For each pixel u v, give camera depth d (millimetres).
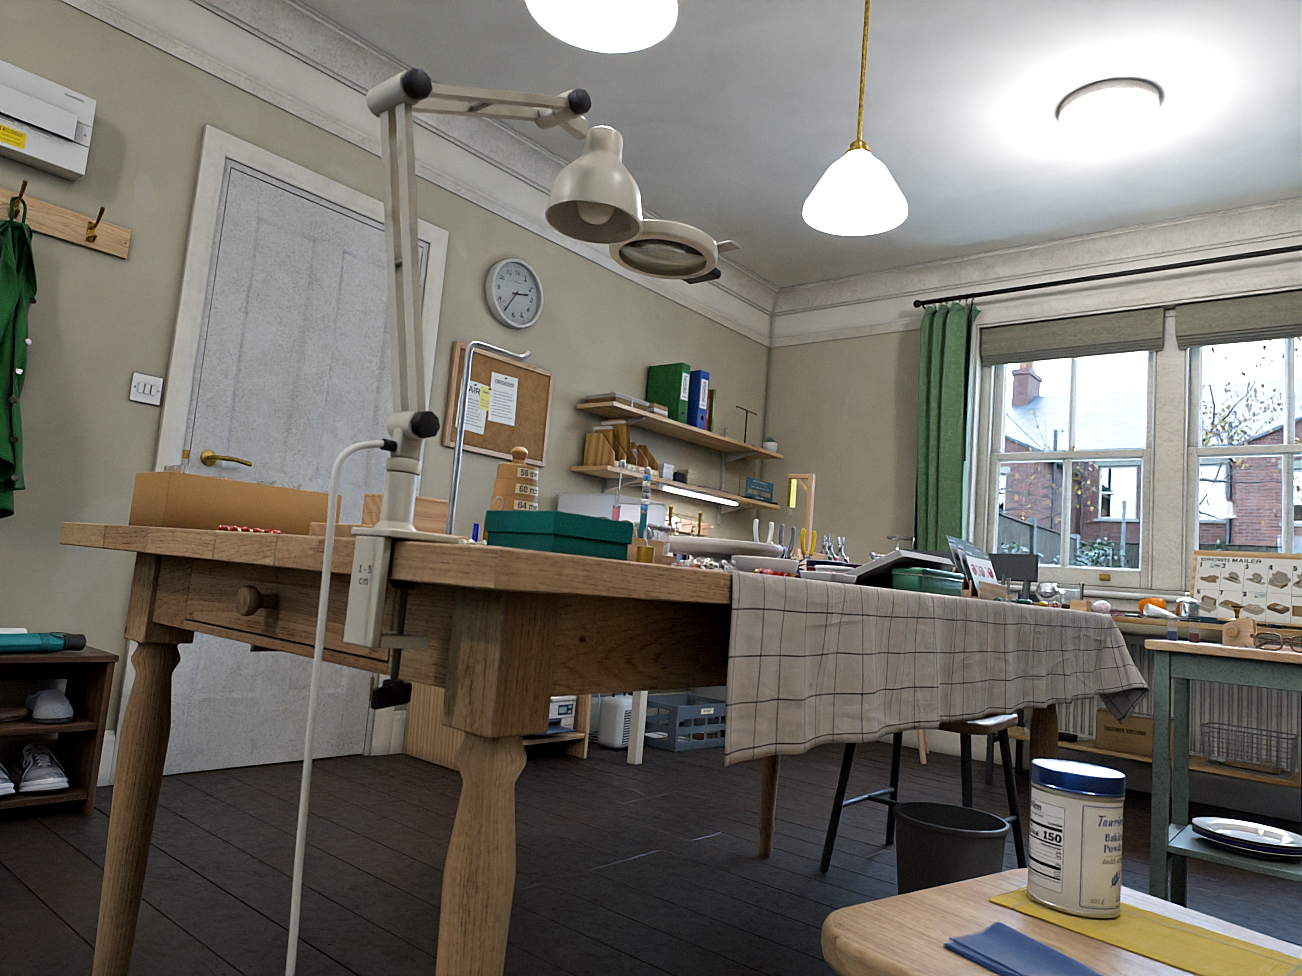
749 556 1401
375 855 2181
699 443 4846
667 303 4700
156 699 1210
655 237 967
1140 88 3010
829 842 2366
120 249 2637
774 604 914
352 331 3267
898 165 3733
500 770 740
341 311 3232
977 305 4670
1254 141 3324
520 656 749
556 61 3188
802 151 3684
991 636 1446
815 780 3520
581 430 4186
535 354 3959
